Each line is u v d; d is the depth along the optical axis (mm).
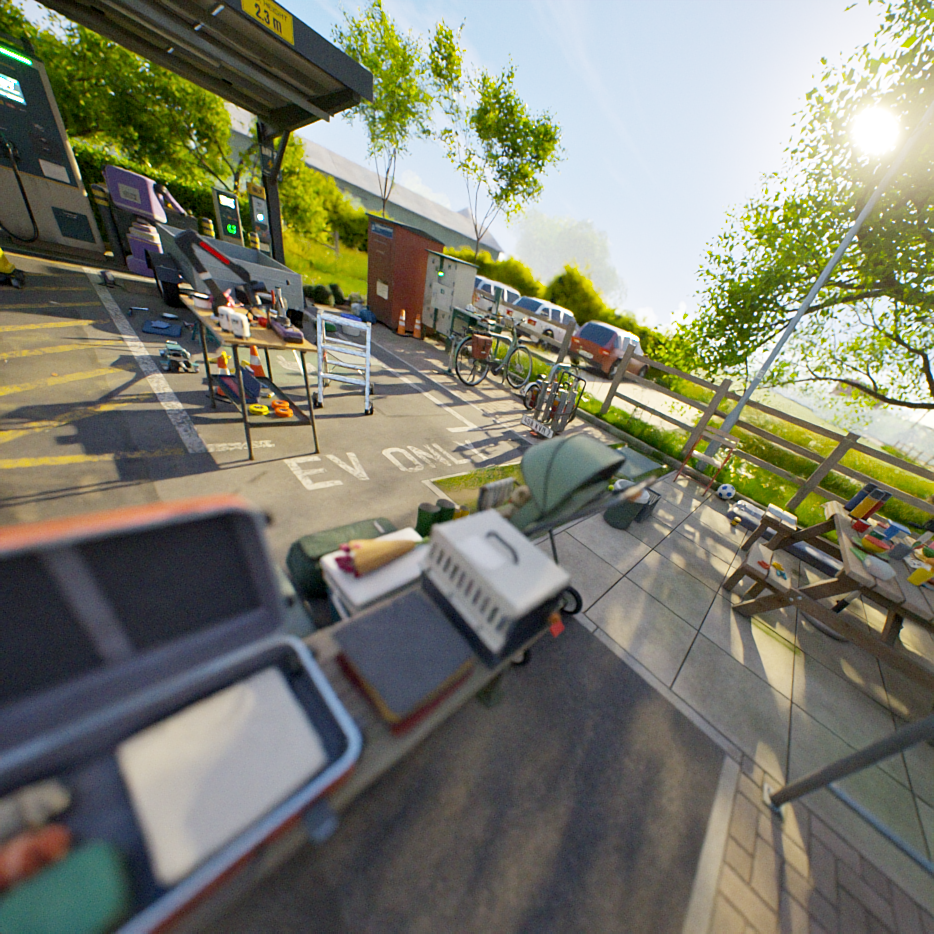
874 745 1142
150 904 519
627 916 1010
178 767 615
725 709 1741
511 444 3842
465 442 3475
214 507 633
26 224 4161
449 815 1072
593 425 5670
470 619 1001
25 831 521
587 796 1232
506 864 1021
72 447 1821
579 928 960
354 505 2144
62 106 9082
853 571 1868
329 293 6878
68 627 588
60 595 568
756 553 2376
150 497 1712
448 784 1136
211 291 1908
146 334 3234
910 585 1959
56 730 571
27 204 3883
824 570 3583
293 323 5023
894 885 1307
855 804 1227
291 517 1896
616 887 1055
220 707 709
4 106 3707
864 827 1458
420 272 6656
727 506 4384
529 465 1271
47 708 594
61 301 3250
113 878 487
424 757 1176
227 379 2457
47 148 4000
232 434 2358
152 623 676
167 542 652
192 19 3721
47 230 4280
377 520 1730
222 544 722
